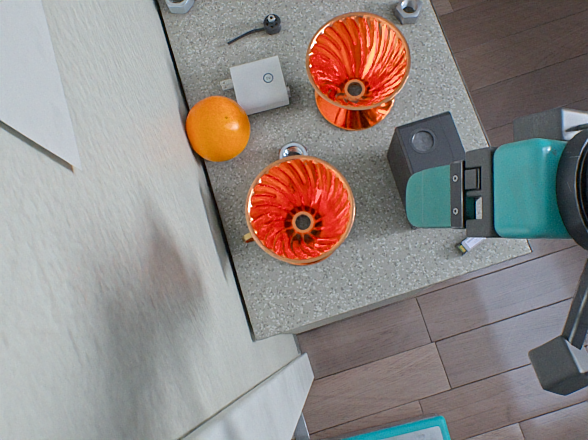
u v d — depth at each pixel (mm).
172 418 295
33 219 209
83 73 332
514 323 1518
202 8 767
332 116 719
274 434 514
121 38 474
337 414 1510
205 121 654
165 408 289
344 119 717
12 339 170
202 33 760
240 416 388
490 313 1528
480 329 1523
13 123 210
